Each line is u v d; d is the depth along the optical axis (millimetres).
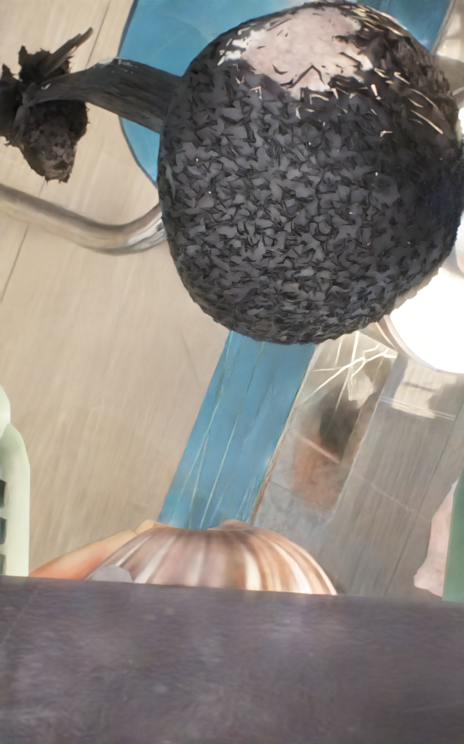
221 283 316
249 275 312
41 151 411
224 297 318
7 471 189
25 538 195
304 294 311
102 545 451
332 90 305
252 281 312
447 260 452
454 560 194
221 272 314
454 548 194
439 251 310
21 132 393
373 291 309
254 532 443
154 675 82
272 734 78
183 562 429
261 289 313
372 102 306
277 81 306
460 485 193
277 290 312
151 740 77
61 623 86
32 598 88
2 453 189
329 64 308
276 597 90
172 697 80
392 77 311
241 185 305
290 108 304
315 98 304
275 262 308
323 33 312
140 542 441
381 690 82
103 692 81
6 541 192
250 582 429
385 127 305
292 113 304
